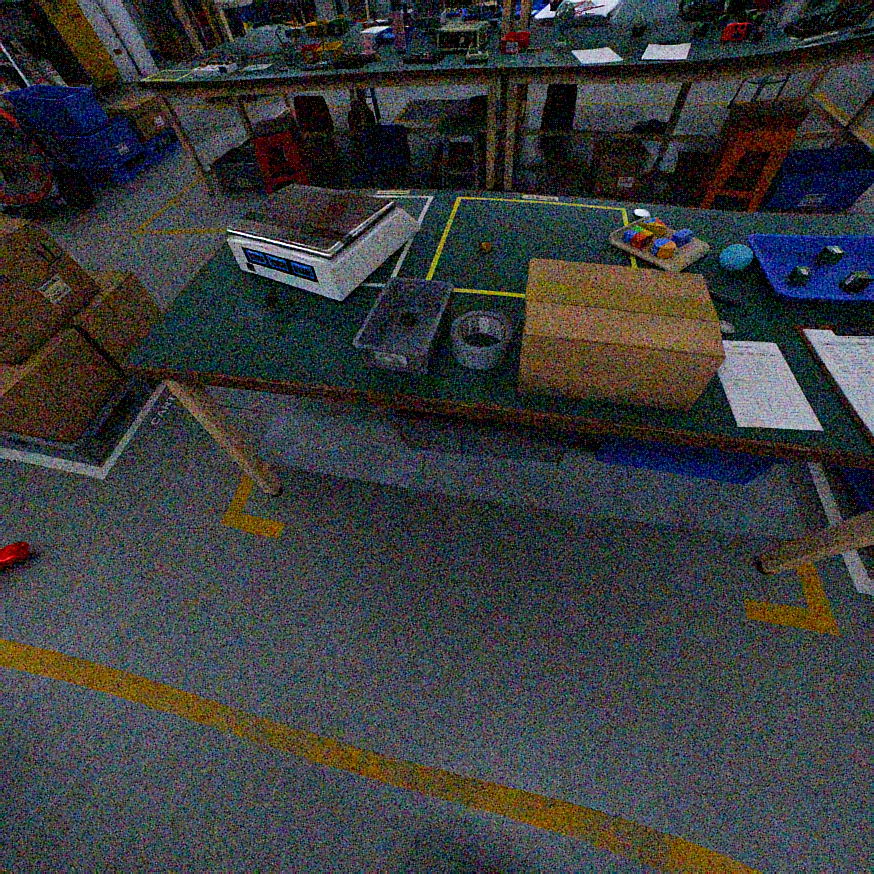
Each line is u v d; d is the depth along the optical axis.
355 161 3.132
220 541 1.351
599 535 1.284
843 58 1.785
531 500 1.173
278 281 0.926
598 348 0.568
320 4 4.356
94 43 5.059
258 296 0.899
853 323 0.719
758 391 0.656
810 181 2.238
